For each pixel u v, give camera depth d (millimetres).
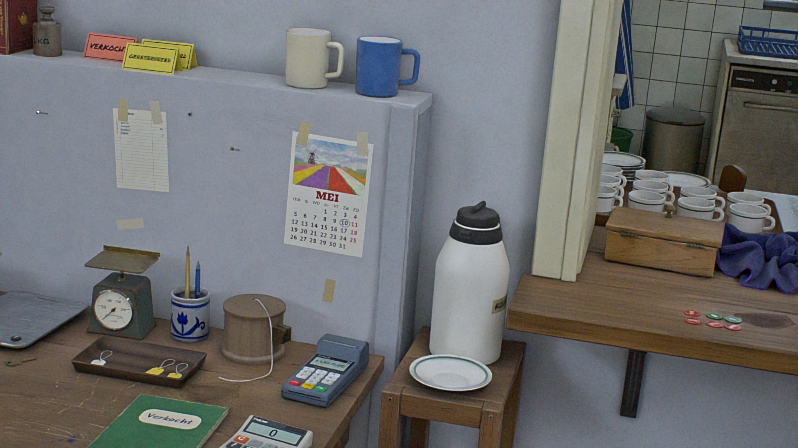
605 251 2157
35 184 2172
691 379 2087
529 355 2151
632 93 5730
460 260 1952
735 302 2002
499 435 1868
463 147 2073
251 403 1853
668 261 2124
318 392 1851
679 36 5685
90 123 2109
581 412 2157
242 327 1979
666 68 5741
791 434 2069
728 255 2195
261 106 2018
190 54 2108
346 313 2087
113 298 2043
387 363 2081
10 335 1994
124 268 2026
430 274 2156
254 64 2128
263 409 1836
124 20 2167
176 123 2067
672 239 2111
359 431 2146
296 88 2013
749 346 1820
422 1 2019
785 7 5522
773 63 5019
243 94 2020
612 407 2139
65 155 2140
